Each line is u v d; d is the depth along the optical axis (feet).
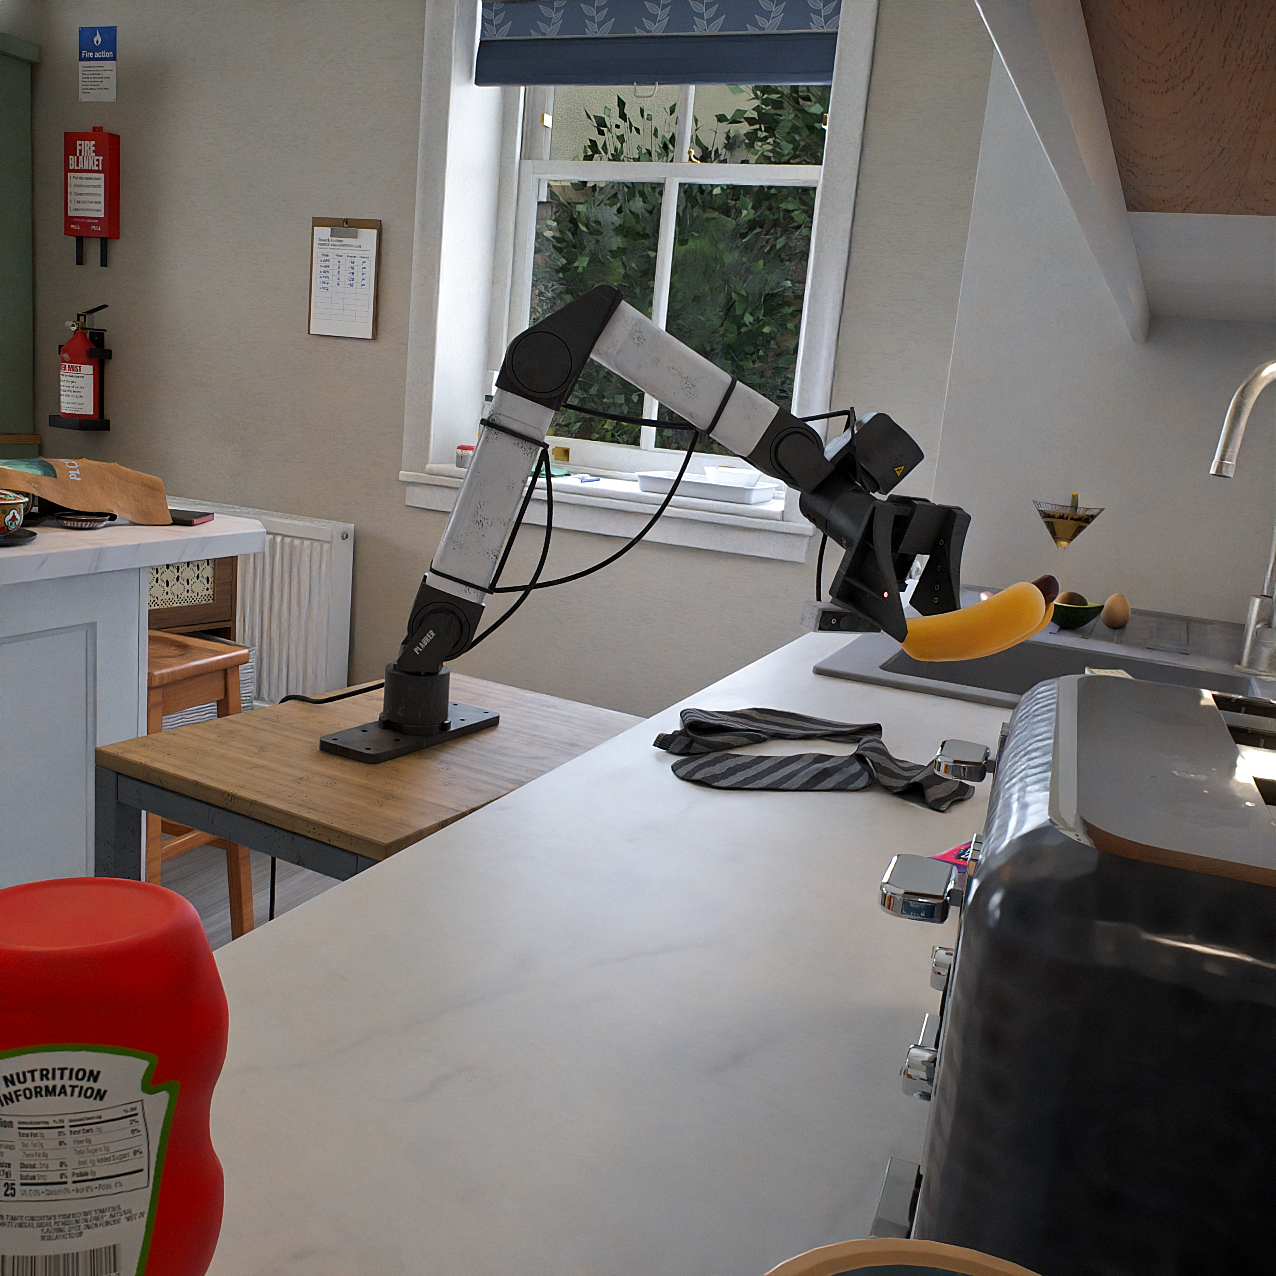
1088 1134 1.087
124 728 6.401
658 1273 1.398
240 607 11.805
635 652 10.684
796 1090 1.795
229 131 11.556
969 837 2.943
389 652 11.717
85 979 0.973
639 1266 1.406
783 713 3.816
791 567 10.010
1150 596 6.860
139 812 3.613
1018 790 1.337
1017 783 1.371
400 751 3.718
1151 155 2.817
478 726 4.057
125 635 6.304
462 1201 1.488
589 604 10.792
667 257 11.038
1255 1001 1.025
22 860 5.971
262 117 11.387
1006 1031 1.109
